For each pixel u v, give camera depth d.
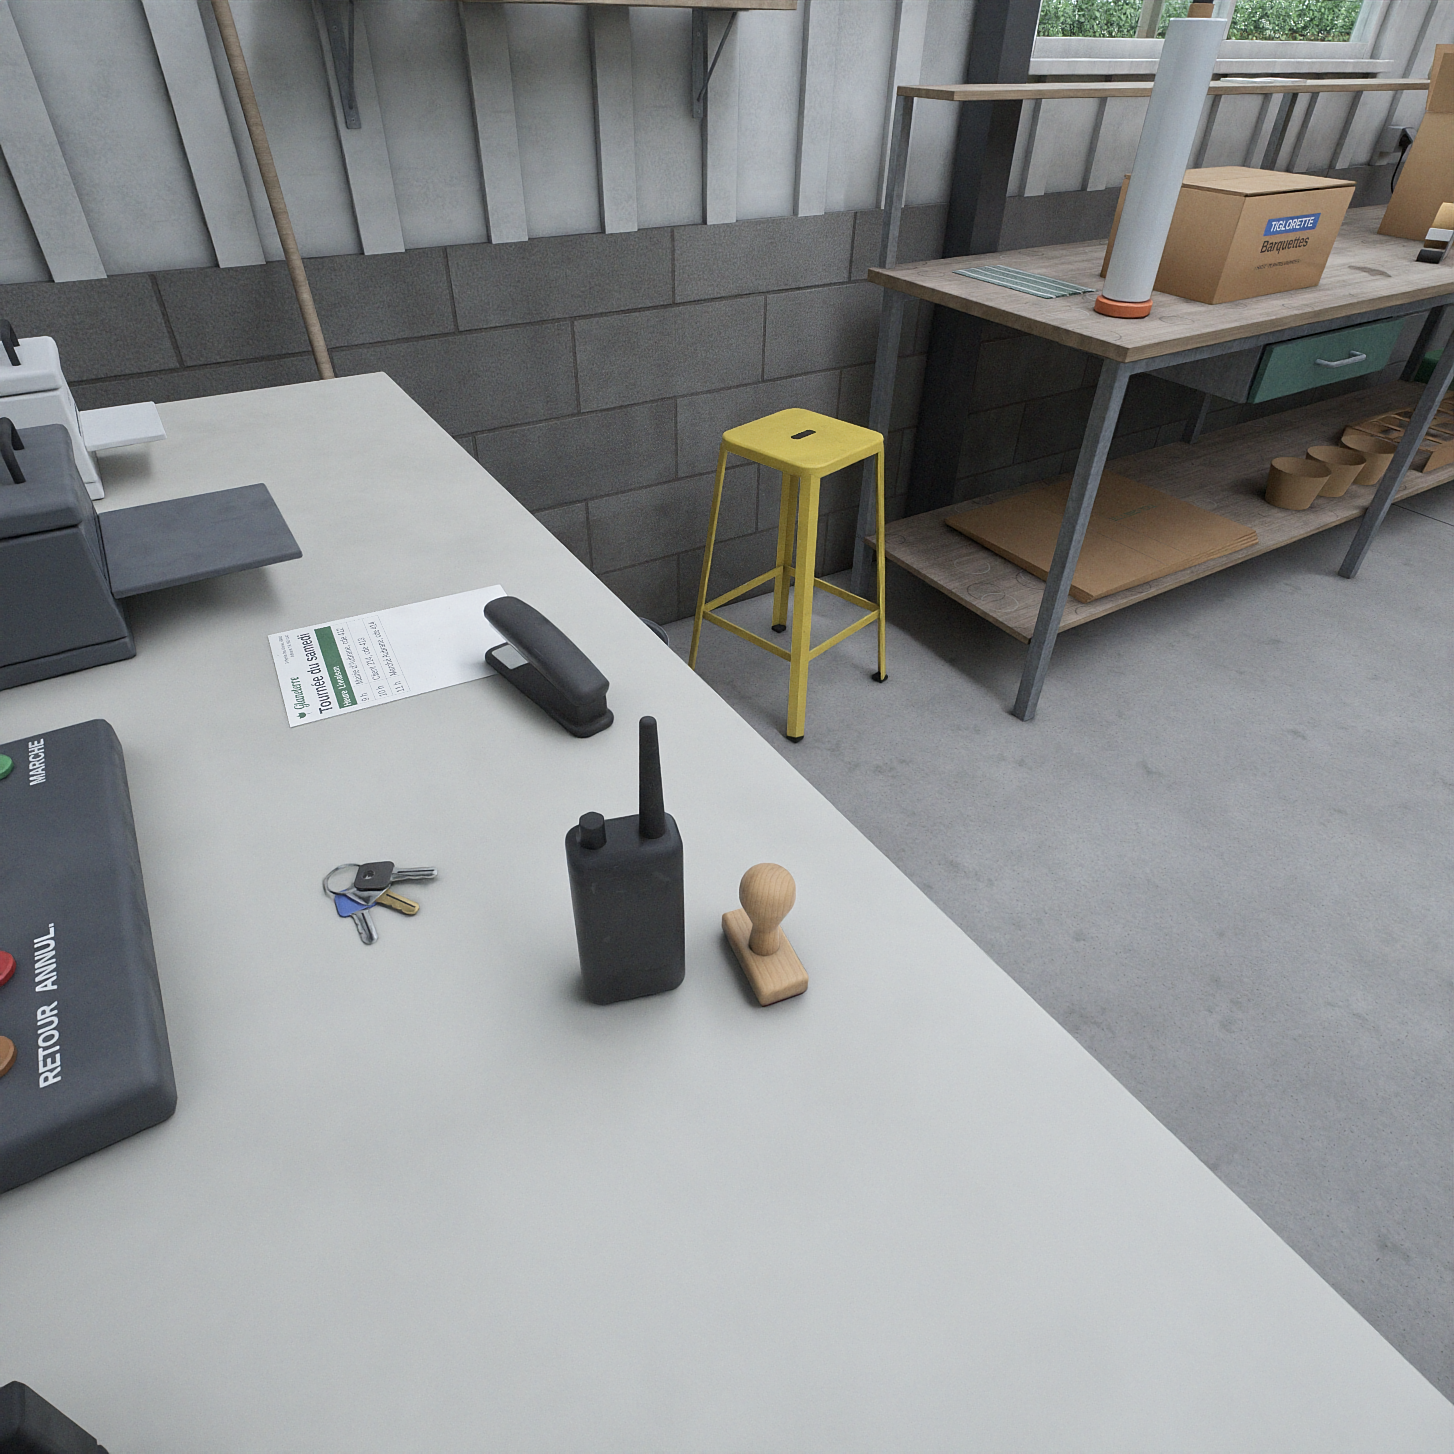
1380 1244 1.292
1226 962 1.680
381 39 1.575
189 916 0.556
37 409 0.952
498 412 2.007
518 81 1.716
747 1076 0.478
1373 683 2.414
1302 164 3.007
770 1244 0.413
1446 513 3.287
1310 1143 1.408
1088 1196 0.432
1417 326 3.984
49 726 0.700
